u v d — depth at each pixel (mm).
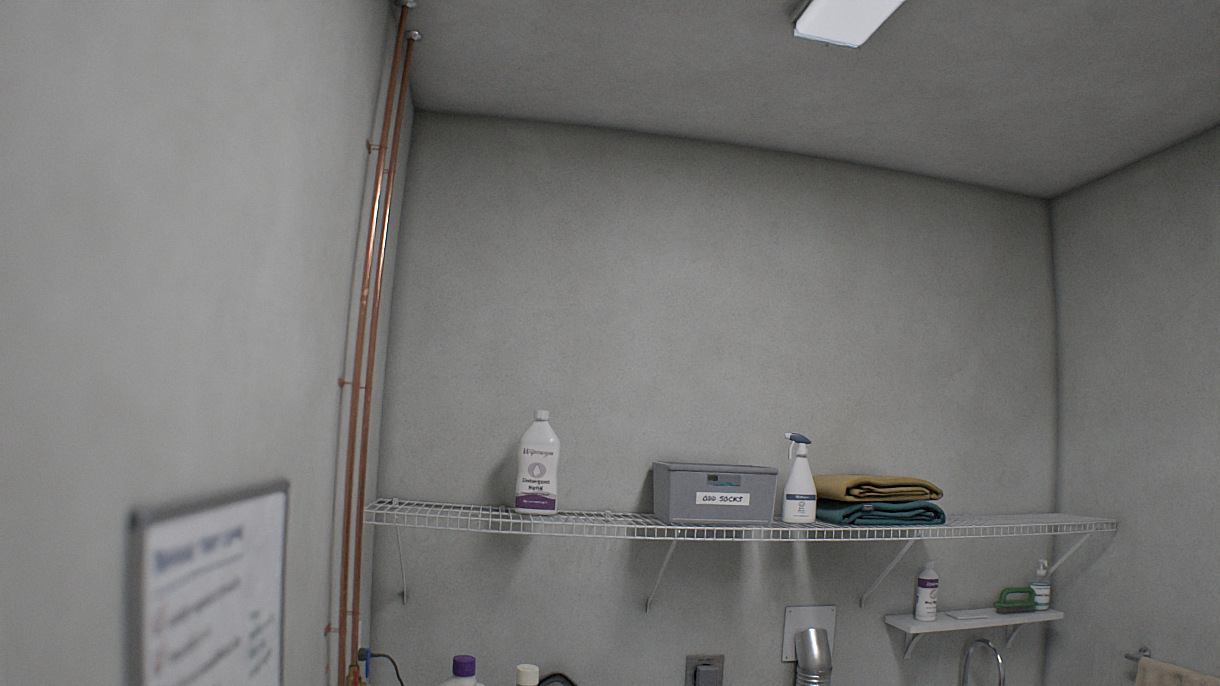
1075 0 1287
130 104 502
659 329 2167
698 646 2071
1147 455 1911
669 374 2155
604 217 2183
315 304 1183
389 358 2043
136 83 506
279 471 1023
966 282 2346
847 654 2133
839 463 2201
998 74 1643
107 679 499
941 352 2299
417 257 2088
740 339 2200
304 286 1104
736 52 1705
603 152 2208
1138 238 2001
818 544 2161
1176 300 1838
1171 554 1764
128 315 541
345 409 1497
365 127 1445
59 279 433
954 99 1808
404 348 2053
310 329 1163
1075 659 2083
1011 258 2388
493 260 2120
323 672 1332
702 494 1852
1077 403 2250
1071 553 2084
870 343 2263
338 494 1462
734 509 1858
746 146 2277
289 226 991
